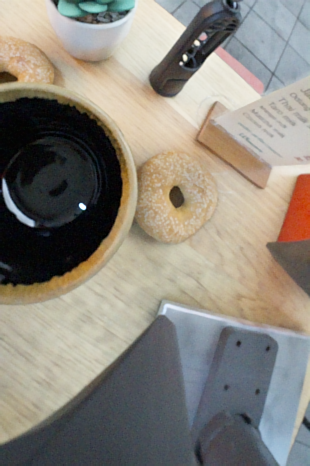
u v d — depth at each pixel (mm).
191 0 1289
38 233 148
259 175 231
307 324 211
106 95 212
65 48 198
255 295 203
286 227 224
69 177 172
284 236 219
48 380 140
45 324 150
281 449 158
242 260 209
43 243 141
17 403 130
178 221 176
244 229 218
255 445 123
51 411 134
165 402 59
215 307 189
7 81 188
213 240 205
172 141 219
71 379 144
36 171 165
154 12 256
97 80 213
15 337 142
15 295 85
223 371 156
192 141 226
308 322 212
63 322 154
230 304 194
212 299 190
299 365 184
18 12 207
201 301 187
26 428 127
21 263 111
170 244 193
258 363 165
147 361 66
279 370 178
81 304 161
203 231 205
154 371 65
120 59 226
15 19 204
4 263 105
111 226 114
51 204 162
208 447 130
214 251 203
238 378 157
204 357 164
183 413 61
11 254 117
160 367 68
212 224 209
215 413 145
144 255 184
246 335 169
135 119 214
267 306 203
